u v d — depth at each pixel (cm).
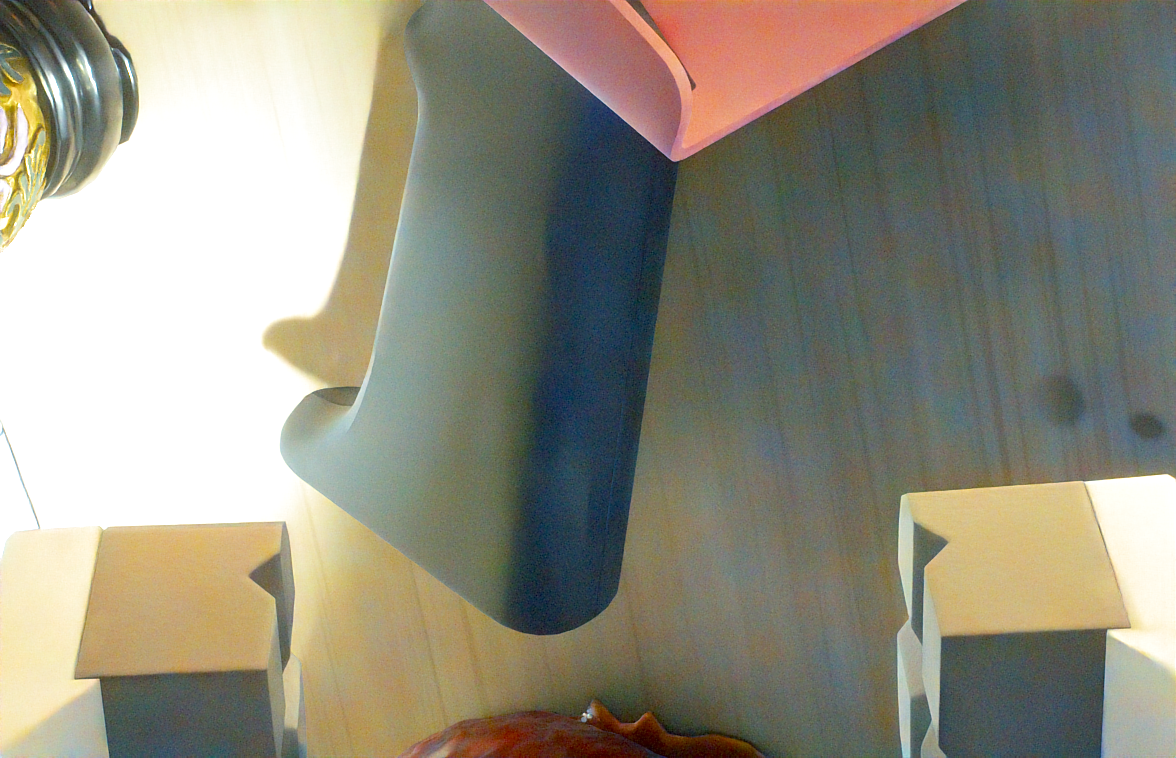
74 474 53.1
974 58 39.6
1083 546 16.7
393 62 45.3
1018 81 39.4
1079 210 39.7
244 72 47.0
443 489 42.5
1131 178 39.0
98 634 16.3
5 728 15.5
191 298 49.7
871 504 43.5
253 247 48.4
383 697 50.9
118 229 50.0
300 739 17.7
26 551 17.0
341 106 46.2
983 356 41.4
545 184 38.8
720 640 46.1
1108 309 40.0
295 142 47.0
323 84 46.2
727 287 43.4
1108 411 40.6
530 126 38.5
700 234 43.3
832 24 36.7
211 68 47.4
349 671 51.1
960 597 16.4
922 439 42.5
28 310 52.0
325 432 44.3
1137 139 38.8
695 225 43.3
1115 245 39.6
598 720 47.6
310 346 48.6
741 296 43.3
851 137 41.2
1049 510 17.1
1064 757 16.4
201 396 50.5
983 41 39.5
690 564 45.9
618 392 40.9
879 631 44.3
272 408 49.6
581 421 40.8
